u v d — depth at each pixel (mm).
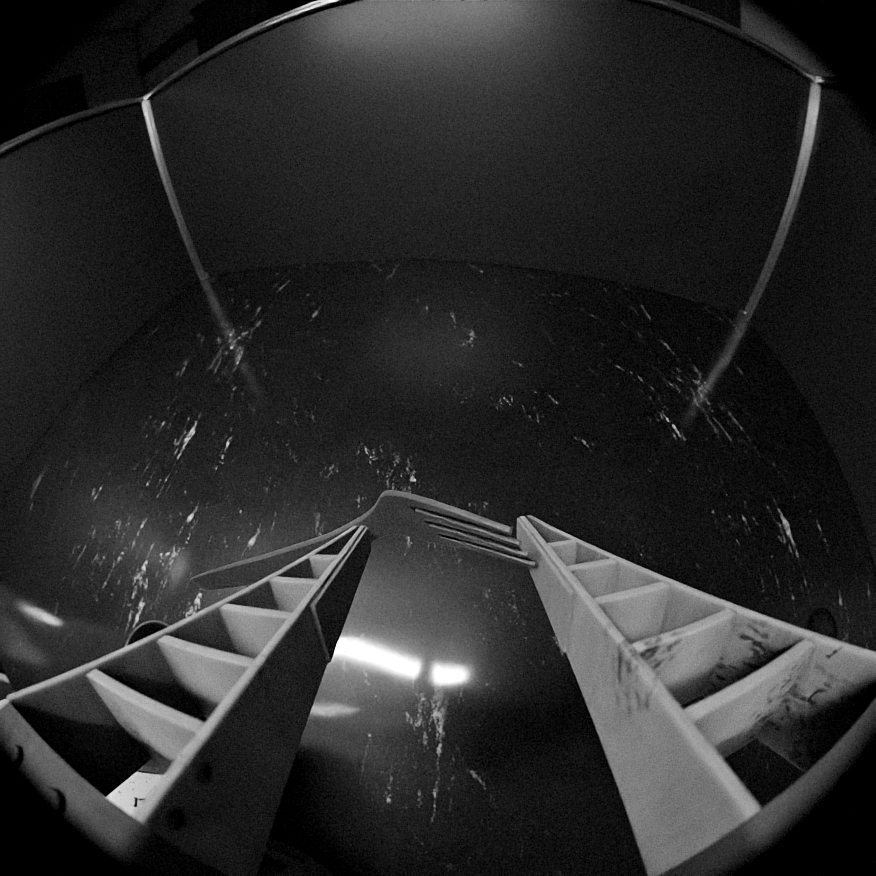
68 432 463
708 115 324
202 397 489
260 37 340
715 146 369
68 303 483
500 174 589
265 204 726
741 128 305
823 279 328
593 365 489
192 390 506
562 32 300
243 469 386
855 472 267
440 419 426
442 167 602
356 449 401
